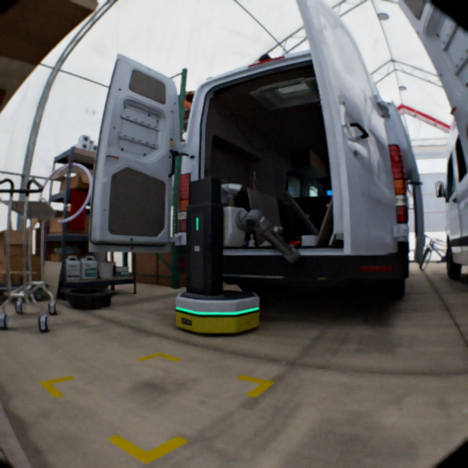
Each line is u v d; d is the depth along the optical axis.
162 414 0.786
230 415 0.796
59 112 4.107
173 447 0.595
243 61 5.776
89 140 3.030
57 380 0.925
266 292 2.160
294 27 5.149
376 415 0.683
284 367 1.220
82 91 4.391
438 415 0.567
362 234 1.131
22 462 0.251
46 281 2.851
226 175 3.634
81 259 3.020
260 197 3.176
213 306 1.749
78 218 2.871
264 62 2.422
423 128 9.758
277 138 4.179
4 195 3.453
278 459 0.534
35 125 3.713
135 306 2.688
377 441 0.536
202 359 1.349
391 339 1.454
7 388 0.742
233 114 3.334
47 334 1.517
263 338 1.713
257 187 3.192
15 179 3.589
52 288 2.721
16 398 0.692
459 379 0.754
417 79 7.408
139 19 3.780
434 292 2.876
